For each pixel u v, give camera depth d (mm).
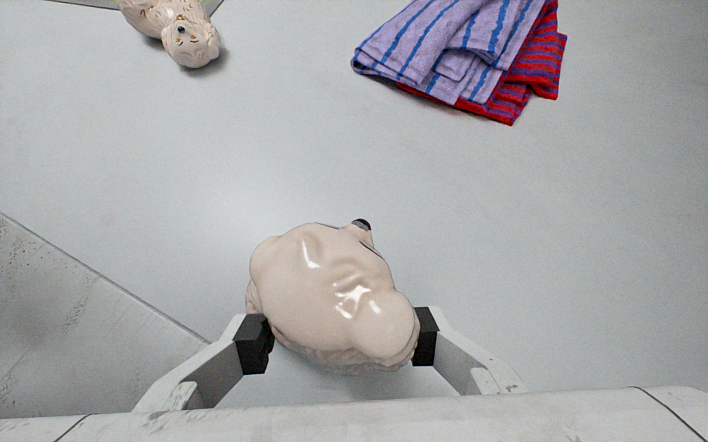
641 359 179
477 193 235
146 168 251
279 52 322
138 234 222
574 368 177
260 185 241
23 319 186
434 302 196
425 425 55
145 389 167
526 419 55
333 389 174
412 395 172
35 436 55
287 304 63
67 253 213
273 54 321
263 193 238
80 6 370
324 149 258
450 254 212
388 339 60
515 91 272
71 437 54
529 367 178
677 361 178
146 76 306
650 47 318
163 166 252
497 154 253
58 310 188
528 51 280
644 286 199
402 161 251
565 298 196
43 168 252
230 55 321
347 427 55
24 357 176
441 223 223
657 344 183
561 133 263
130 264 211
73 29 347
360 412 58
